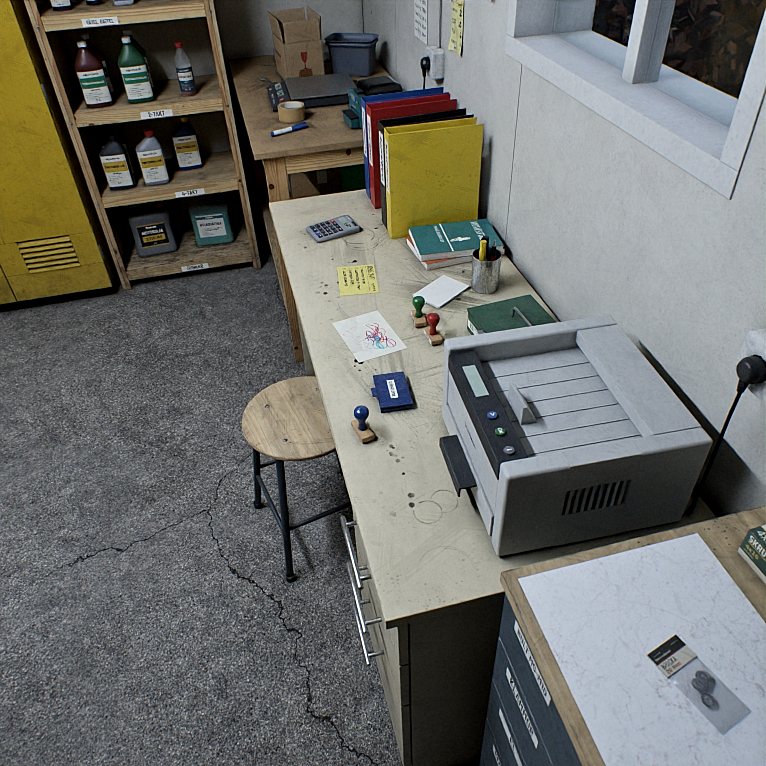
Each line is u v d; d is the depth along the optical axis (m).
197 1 2.575
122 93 2.896
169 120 3.169
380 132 1.870
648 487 1.072
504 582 0.900
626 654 0.812
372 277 1.824
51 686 1.744
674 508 1.127
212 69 3.076
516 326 1.521
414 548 1.144
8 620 1.896
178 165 3.123
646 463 1.029
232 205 3.511
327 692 1.706
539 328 1.266
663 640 0.824
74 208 2.871
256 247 3.267
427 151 1.837
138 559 2.039
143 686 1.736
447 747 1.468
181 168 3.120
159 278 3.312
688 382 1.204
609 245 1.377
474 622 1.136
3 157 2.674
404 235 1.989
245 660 1.780
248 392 2.621
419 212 1.951
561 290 1.631
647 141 1.181
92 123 2.733
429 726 1.370
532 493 1.020
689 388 1.204
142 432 2.469
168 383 2.682
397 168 1.849
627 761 0.721
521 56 1.594
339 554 2.026
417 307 1.616
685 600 0.864
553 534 1.104
